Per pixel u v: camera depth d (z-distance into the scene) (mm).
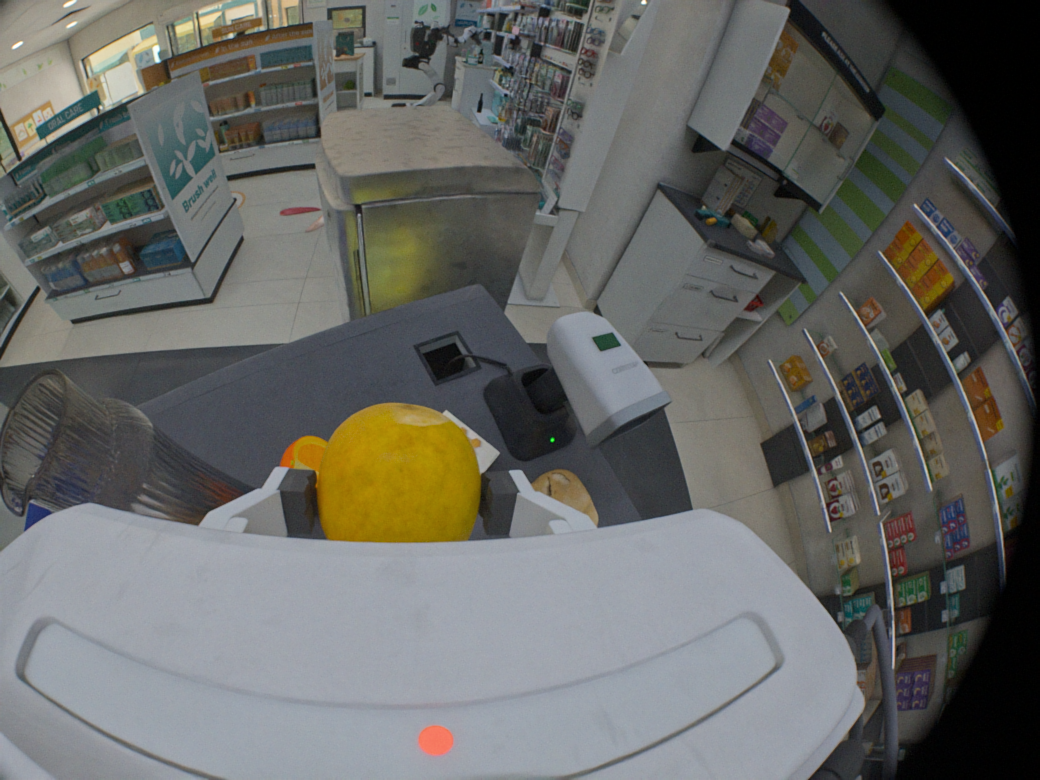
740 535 66
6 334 1392
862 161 579
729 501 1393
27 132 1712
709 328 1436
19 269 1423
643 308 1447
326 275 1908
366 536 93
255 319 1707
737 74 562
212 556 56
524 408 359
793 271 1058
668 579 56
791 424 1346
